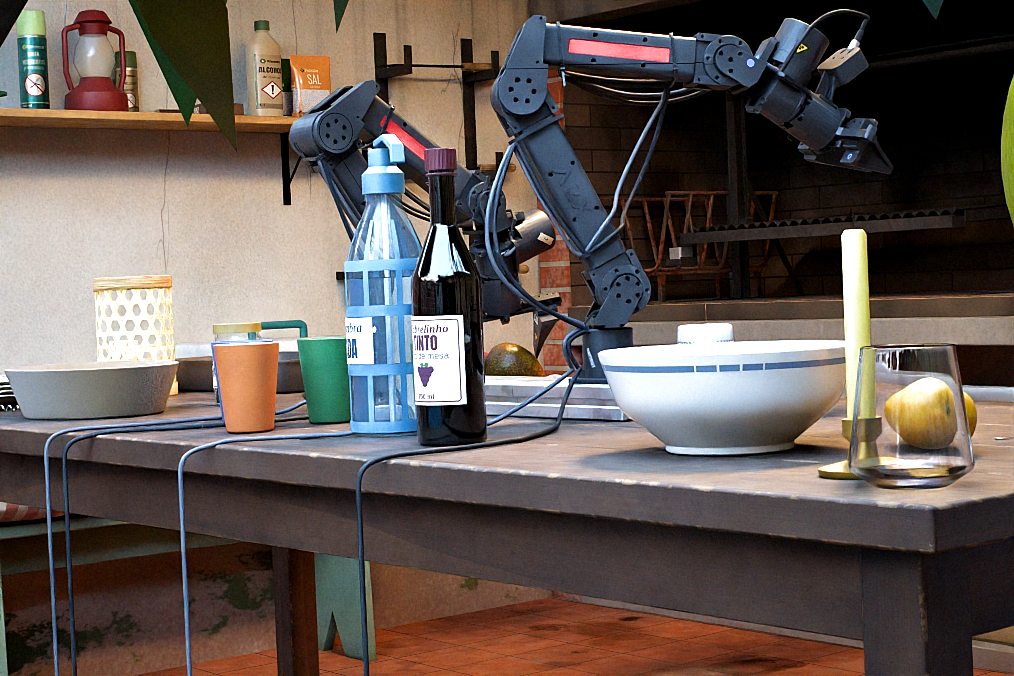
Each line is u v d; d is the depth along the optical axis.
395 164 2.014
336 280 4.821
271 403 2.138
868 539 1.278
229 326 2.669
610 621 4.879
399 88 4.954
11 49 4.242
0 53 4.224
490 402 2.247
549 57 2.120
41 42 4.139
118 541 4.202
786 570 1.433
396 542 1.844
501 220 2.488
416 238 2.006
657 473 1.509
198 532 2.158
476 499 1.625
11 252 4.240
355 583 4.505
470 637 4.739
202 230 4.563
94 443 2.206
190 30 0.543
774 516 1.347
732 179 5.018
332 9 4.815
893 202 5.065
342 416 2.226
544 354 5.247
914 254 5.018
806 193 5.310
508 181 5.199
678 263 4.824
